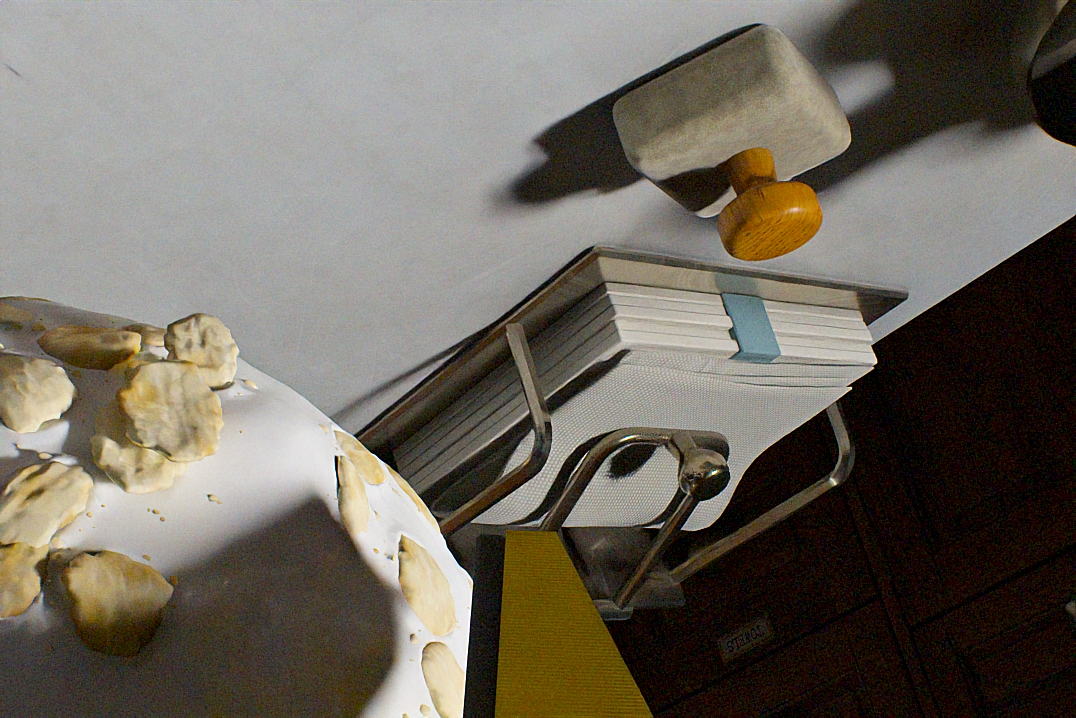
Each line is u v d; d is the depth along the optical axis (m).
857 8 0.525
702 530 2.443
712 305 0.658
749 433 0.712
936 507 2.190
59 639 0.122
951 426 2.177
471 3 0.475
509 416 0.660
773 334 0.668
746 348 0.655
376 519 0.145
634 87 0.532
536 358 0.653
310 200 0.540
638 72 0.525
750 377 0.664
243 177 0.520
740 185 0.529
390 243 0.576
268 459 0.138
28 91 0.458
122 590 0.124
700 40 0.519
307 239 0.560
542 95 0.523
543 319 0.643
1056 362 2.085
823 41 0.537
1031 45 0.512
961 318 2.179
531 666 0.117
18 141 0.476
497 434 0.665
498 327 0.644
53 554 0.125
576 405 0.647
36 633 0.122
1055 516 2.069
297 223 0.550
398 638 0.138
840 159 0.605
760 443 0.723
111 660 0.123
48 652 0.121
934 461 2.190
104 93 0.468
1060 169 0.655
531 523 0.702
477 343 0.652
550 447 0.627
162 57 0.461
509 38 0.494
